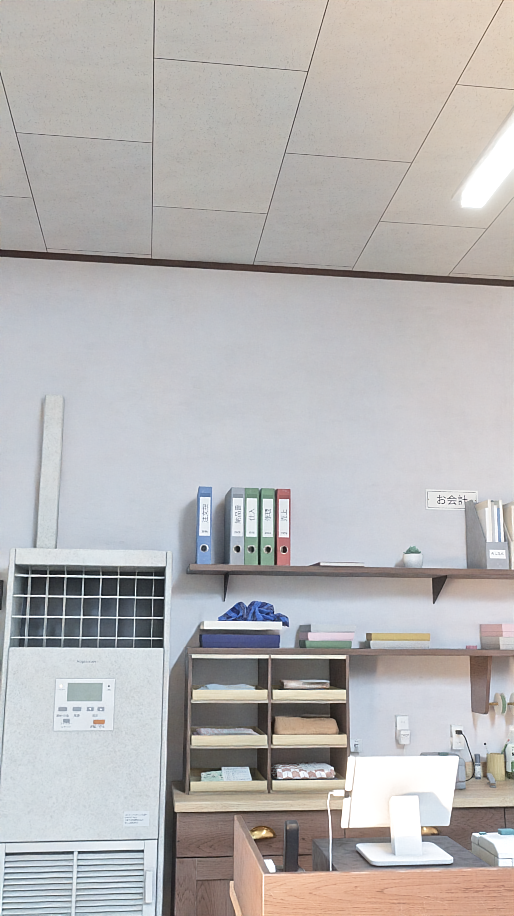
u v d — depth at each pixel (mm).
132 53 2535
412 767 1932
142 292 3892
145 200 3394
